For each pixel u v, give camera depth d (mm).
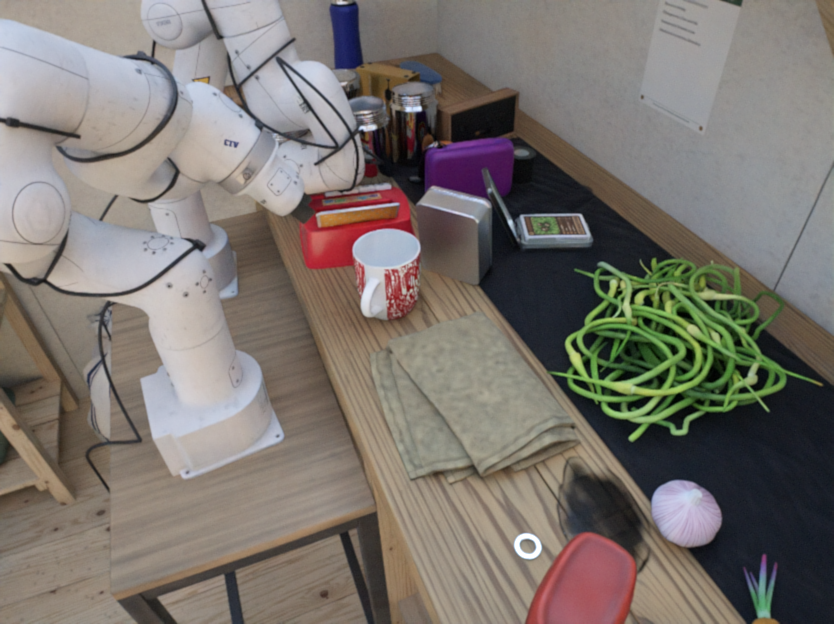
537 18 1129
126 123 446
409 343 670
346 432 731
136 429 706
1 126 352
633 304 740
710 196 851
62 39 396
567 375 642
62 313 1627
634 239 880
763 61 709
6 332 1592
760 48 707
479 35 1359
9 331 1594
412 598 1164
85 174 491
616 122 1001
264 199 619
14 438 1339
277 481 678
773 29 683
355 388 665
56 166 1387
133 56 483
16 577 1381
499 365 638
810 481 556
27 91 359
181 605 1334
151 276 548
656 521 506
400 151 1050
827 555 498
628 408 633
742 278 806
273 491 668
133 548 615
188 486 674
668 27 834
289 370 814
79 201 1460
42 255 401
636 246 866
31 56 359
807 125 678
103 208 1496
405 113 1000
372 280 695
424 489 564
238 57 682
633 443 597
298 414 754
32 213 376
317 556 1425
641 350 676
